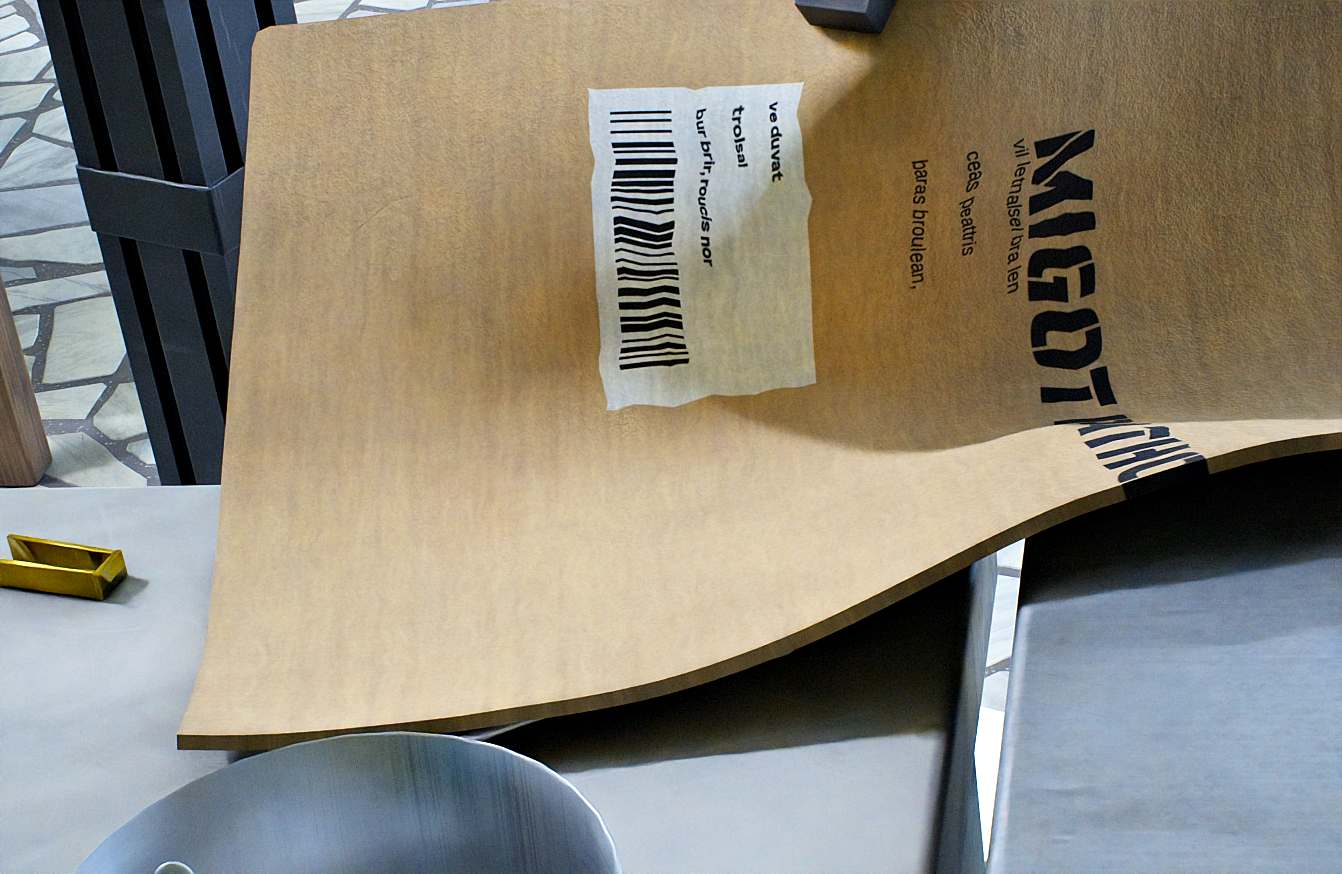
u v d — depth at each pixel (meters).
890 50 0.590
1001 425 0.626
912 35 0.589
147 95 0.928
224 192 0.939
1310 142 0.642
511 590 0.596
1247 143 0.637
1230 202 0.640
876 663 0.562
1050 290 0.635
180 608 0.614
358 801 0.483
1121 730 0.501
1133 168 0.630
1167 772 0.489
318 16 3.275
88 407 2.519
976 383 0.634
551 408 0.636
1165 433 0.569
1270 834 0.471
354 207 0.647
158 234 0.957
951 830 0.533
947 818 0.527
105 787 0.561
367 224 0.645
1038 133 0.612
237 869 0.481
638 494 0.622
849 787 0.529
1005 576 2.096
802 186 0.603
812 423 0.630
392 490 0.627
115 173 0.954
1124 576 0.542
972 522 0.550
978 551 0.538
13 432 2.379
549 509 0.621
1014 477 0.566
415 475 0.629
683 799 0.533
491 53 0.634
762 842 0.519
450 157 0.638
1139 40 0.615
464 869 0.484
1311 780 0.482
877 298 0.623
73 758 0.571
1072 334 0.637
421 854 0.486
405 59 0.643
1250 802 0.479
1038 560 0.551
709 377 0.631
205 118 0.926
